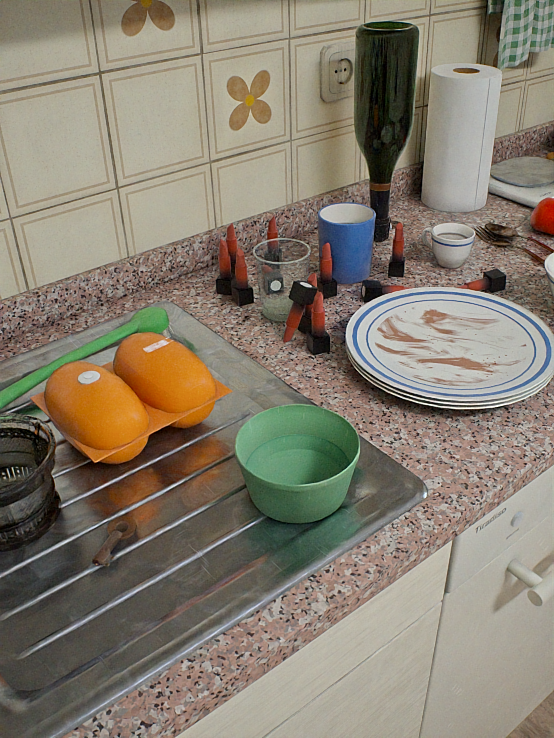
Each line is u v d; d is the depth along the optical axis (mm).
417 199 1309
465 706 1037
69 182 928
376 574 620
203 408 759
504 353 863
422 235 1099
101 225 984
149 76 932
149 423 730
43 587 620
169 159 1005
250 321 970
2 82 822
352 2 1079
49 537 668
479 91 1139
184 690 534
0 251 911
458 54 1271
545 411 796
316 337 889
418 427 780
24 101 847
